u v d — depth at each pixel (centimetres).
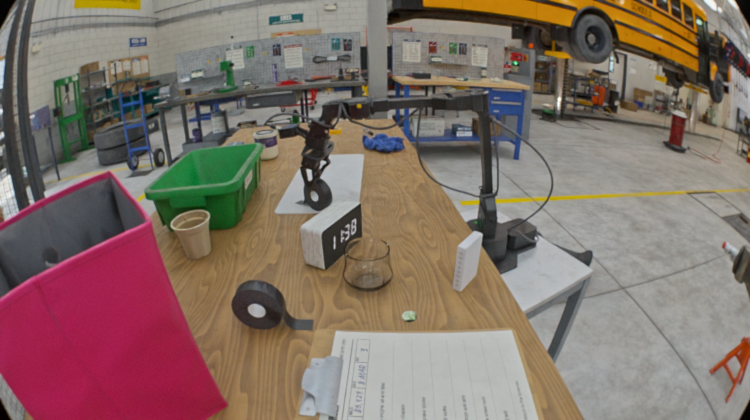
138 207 30.0
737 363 91.0
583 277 83.4
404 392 42.3
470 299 59.7
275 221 87.5
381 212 91.1
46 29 366.8
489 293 60.8
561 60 648.4
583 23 510.6
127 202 35.3
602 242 225.4
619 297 169.5
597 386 118.8
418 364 46.7
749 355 73.4
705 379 97.4
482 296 60.2
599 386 118.6
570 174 355.7
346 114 76.9
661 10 484.2
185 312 55.9
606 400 110.9
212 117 454.6
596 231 240.3
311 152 82.1
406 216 88.9
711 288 157.6
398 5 489.2
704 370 102.8
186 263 70.0
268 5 924.9
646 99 1052.0
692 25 497.4
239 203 82.8
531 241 92.4
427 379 44.2
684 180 354.2
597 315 159.3
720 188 334.2
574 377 126.2
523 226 98.1
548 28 666.6
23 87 92.5
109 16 603.8
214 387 37.1
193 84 382.7
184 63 368.7
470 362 46.4
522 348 48.3
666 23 498.6
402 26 998.8
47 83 432.6
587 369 128.7
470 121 594.3
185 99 324.2
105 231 44.2
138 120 467.0
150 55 890.3
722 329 121.3
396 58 397.9
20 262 31.0
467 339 50.6
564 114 730.7
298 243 77.8
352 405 40.6
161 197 74.5
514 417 37.1
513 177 344.3
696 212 264.9
